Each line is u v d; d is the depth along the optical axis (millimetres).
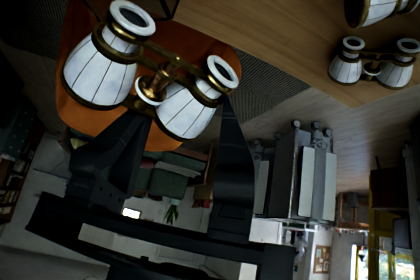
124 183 162
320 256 4779
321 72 330
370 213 2941
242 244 101
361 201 4668
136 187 3158
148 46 115
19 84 2386
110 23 102
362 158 2601
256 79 1626
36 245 4183
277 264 94
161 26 678
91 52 110
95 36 107
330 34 260
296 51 303
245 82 1691
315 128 1994
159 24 671
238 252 99
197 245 104
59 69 685
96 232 4208
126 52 116
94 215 119
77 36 649
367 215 4435
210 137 2988
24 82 2435
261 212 2320
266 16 260
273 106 1929
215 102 149
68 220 140
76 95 121
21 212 4219
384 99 1477
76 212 121
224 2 254
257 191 2439
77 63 113
